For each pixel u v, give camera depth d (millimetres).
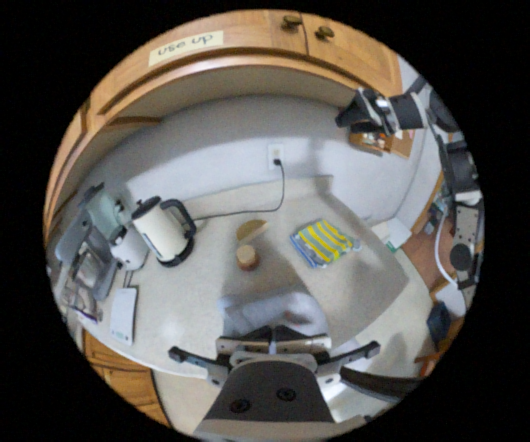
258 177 530
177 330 221
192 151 376
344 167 586
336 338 198
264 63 79
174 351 56
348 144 487
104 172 230
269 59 74
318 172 580
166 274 348
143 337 175
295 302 171
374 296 249
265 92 266
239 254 329
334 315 242
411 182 875
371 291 262
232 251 414
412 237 1351
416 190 828
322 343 64
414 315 544
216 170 458
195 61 51
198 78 105
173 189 448
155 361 132
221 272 358
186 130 313
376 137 459
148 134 257
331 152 511
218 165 447
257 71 123
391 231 1047
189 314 260
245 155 449
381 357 422
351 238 397
